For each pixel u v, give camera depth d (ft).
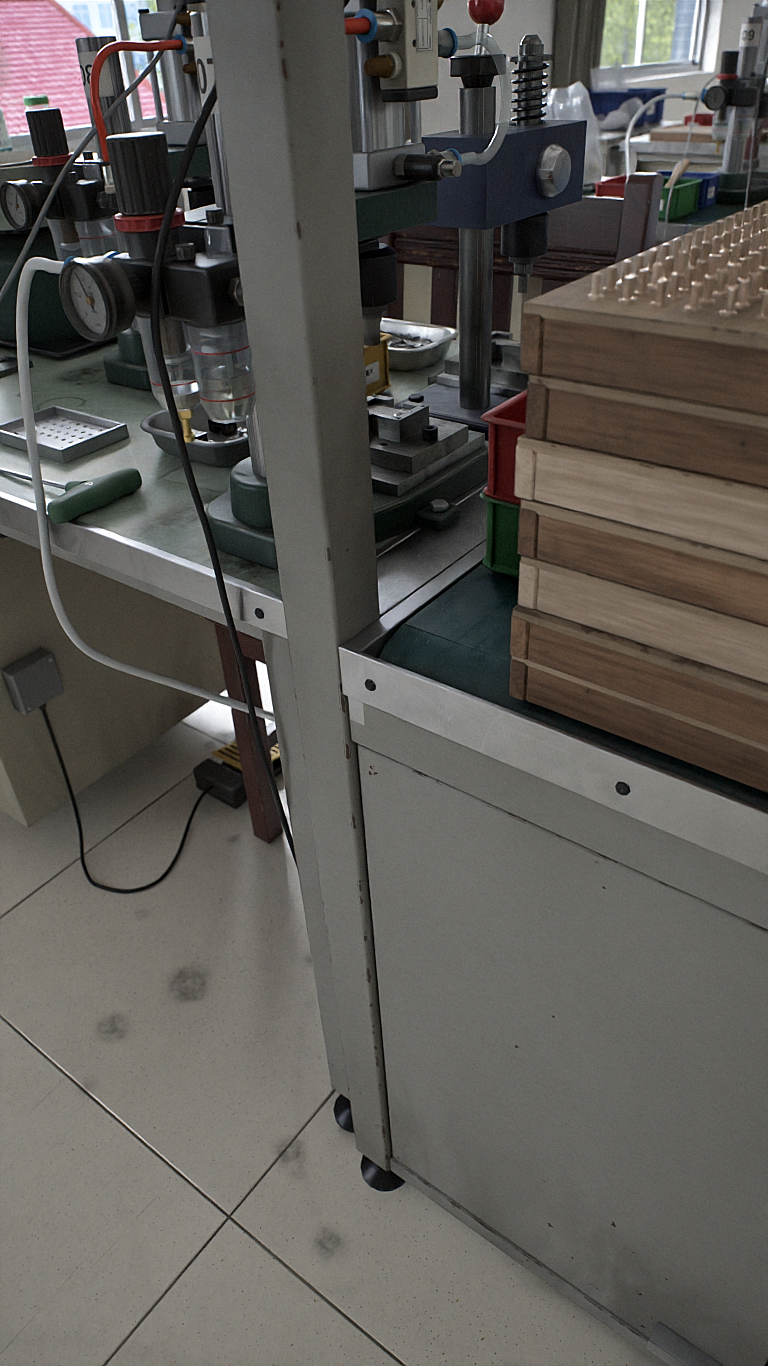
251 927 4.377
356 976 2.577
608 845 1.693
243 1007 4.014
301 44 1.278
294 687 2.036
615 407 1.292
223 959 4.231
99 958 4.264
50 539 2.531
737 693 1.389
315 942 2.910
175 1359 2.922
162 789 5.215
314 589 1.817
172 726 5.199
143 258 1.701
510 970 2.118
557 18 13.244
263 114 1.328
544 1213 2.670
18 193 2.781
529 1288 3.052
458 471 2.385
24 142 8.044
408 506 2.249
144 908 4.502
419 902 2.209
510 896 1.971
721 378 1.173
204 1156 3.475
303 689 2.016
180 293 1.669
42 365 3.679
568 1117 2.300
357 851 2.234
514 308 6.801
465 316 2.637
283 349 1.542
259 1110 3.619
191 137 1.606
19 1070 3.803
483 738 1.734
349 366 1.601
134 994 4.093
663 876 1.646
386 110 1.929
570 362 1.291
